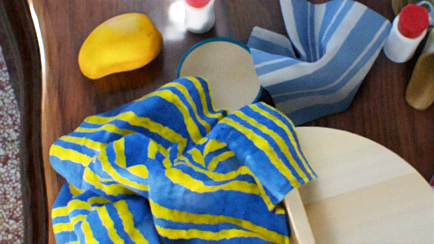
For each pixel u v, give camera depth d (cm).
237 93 105.7
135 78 107.8
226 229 89.1
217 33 109.7
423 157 104.6
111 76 107.9
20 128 112.7
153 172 86.1
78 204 96.3
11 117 186.2
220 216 90.7
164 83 107.6
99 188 95.1
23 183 109.5
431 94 106.4
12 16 114.6
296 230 86.9
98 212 90.6
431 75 107.7
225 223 89.6
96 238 89.7
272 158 87.4
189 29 109.1
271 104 106.7
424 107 106.0
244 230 88.9
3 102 187.3
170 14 110.5
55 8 110.9
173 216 87.9
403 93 107.2
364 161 93.1
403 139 105.3
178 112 99.0
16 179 182.0
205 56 106.2
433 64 108.2
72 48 109.1
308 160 93.1
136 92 107.3
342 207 91.5
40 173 105.1
